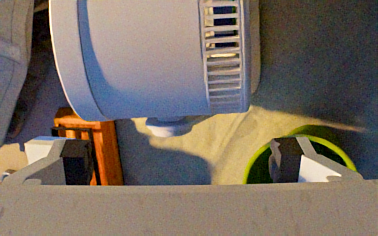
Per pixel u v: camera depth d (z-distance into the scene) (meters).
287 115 0.532
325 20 0.486
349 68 0.492
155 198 0.129
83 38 0.319
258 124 0.548
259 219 0.121
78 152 0.170
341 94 0.503
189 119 0.415
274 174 0.181
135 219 0.120
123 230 0.116
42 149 0.543
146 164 0.620
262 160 0.468
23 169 0.156
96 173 0.597
